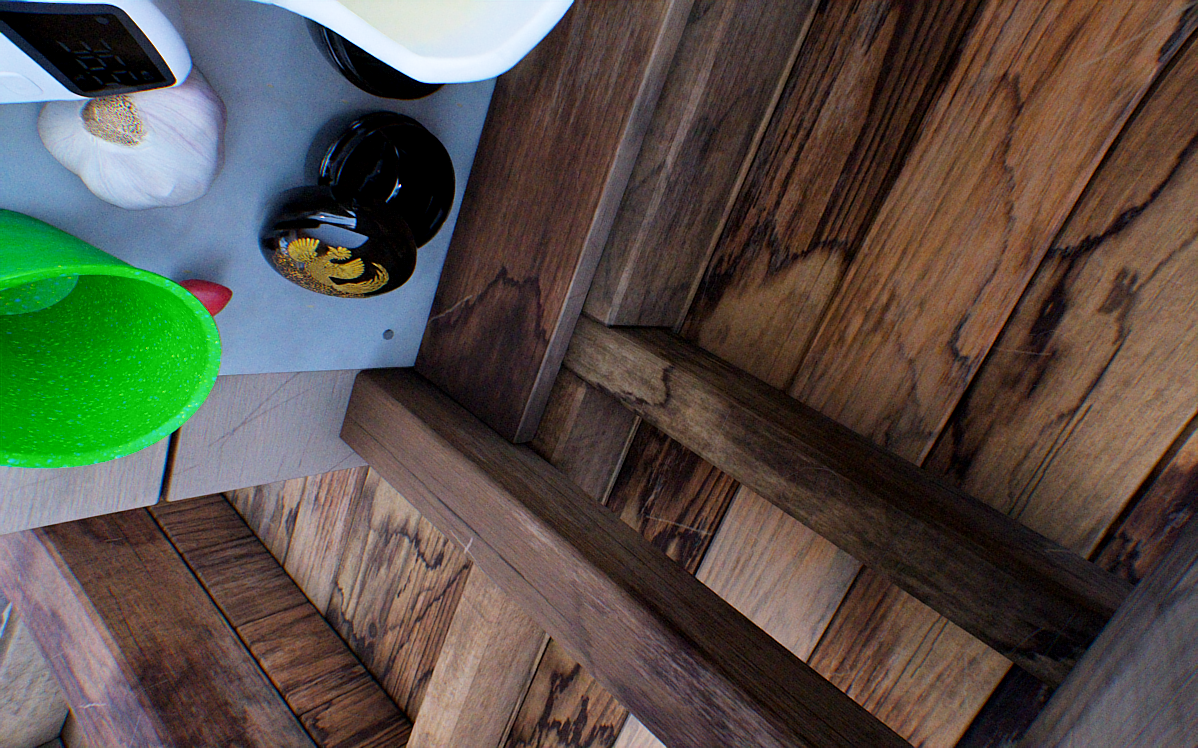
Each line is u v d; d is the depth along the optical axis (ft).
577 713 1.941
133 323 0.991
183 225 1.132
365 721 2.294
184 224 1.133
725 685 1.064
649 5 1.234
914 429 1.374
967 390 1.325
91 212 1.032
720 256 1.605
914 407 1.371
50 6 0.754
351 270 1.209
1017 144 1.246
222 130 0.973
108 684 2.229
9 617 3.715
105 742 2.231
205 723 2.097
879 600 1.438
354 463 1.705
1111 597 1.077
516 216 1.449
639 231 1.376
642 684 1.153
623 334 1.456
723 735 1.069
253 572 2.706
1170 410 1.149
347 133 1.157
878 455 1.326
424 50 0.608
